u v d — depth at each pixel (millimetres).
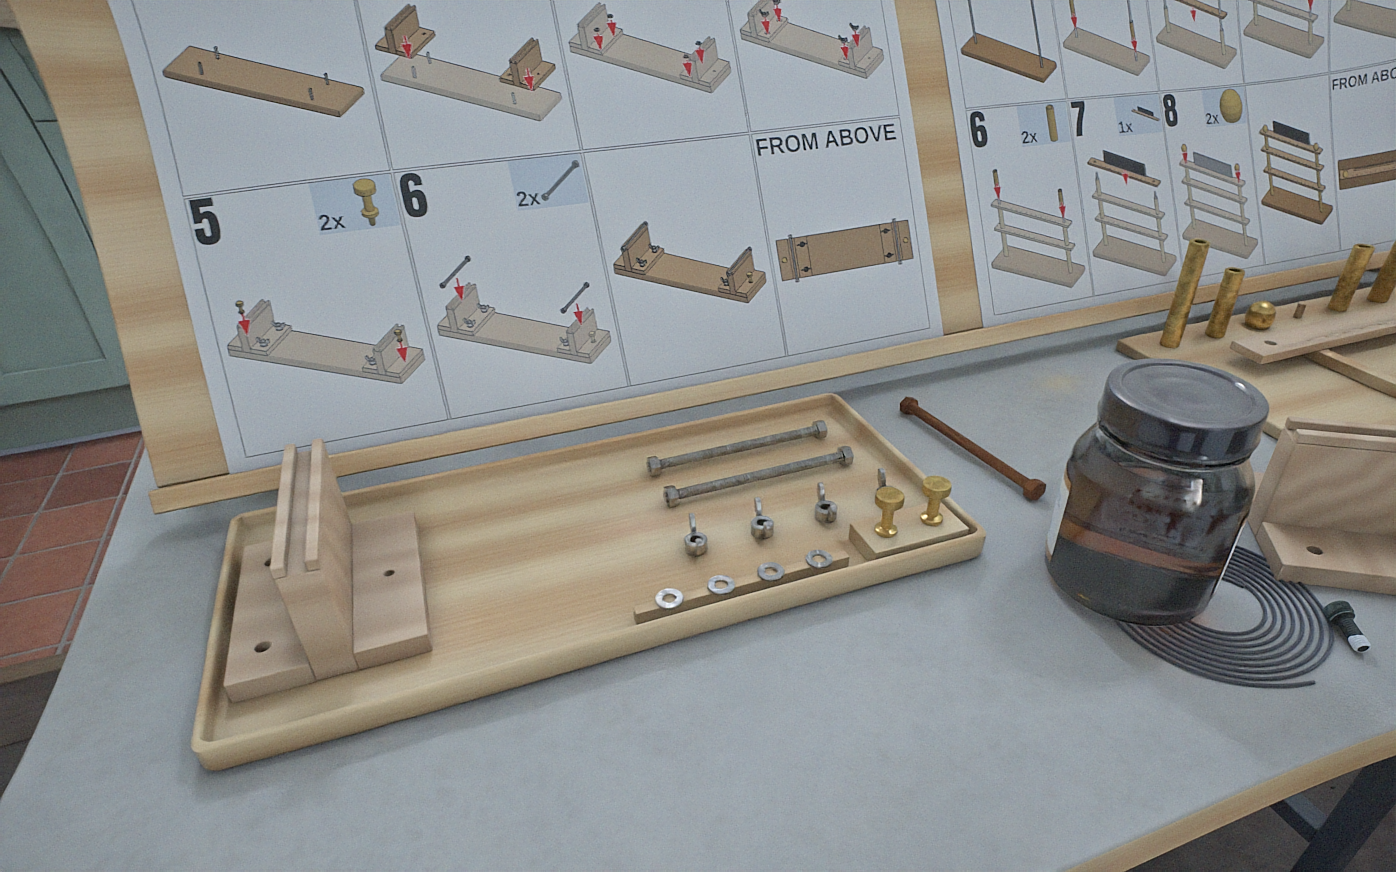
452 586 365
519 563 377
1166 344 535
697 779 284
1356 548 360
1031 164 538
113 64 387
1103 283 560
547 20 443
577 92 450
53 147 1627
